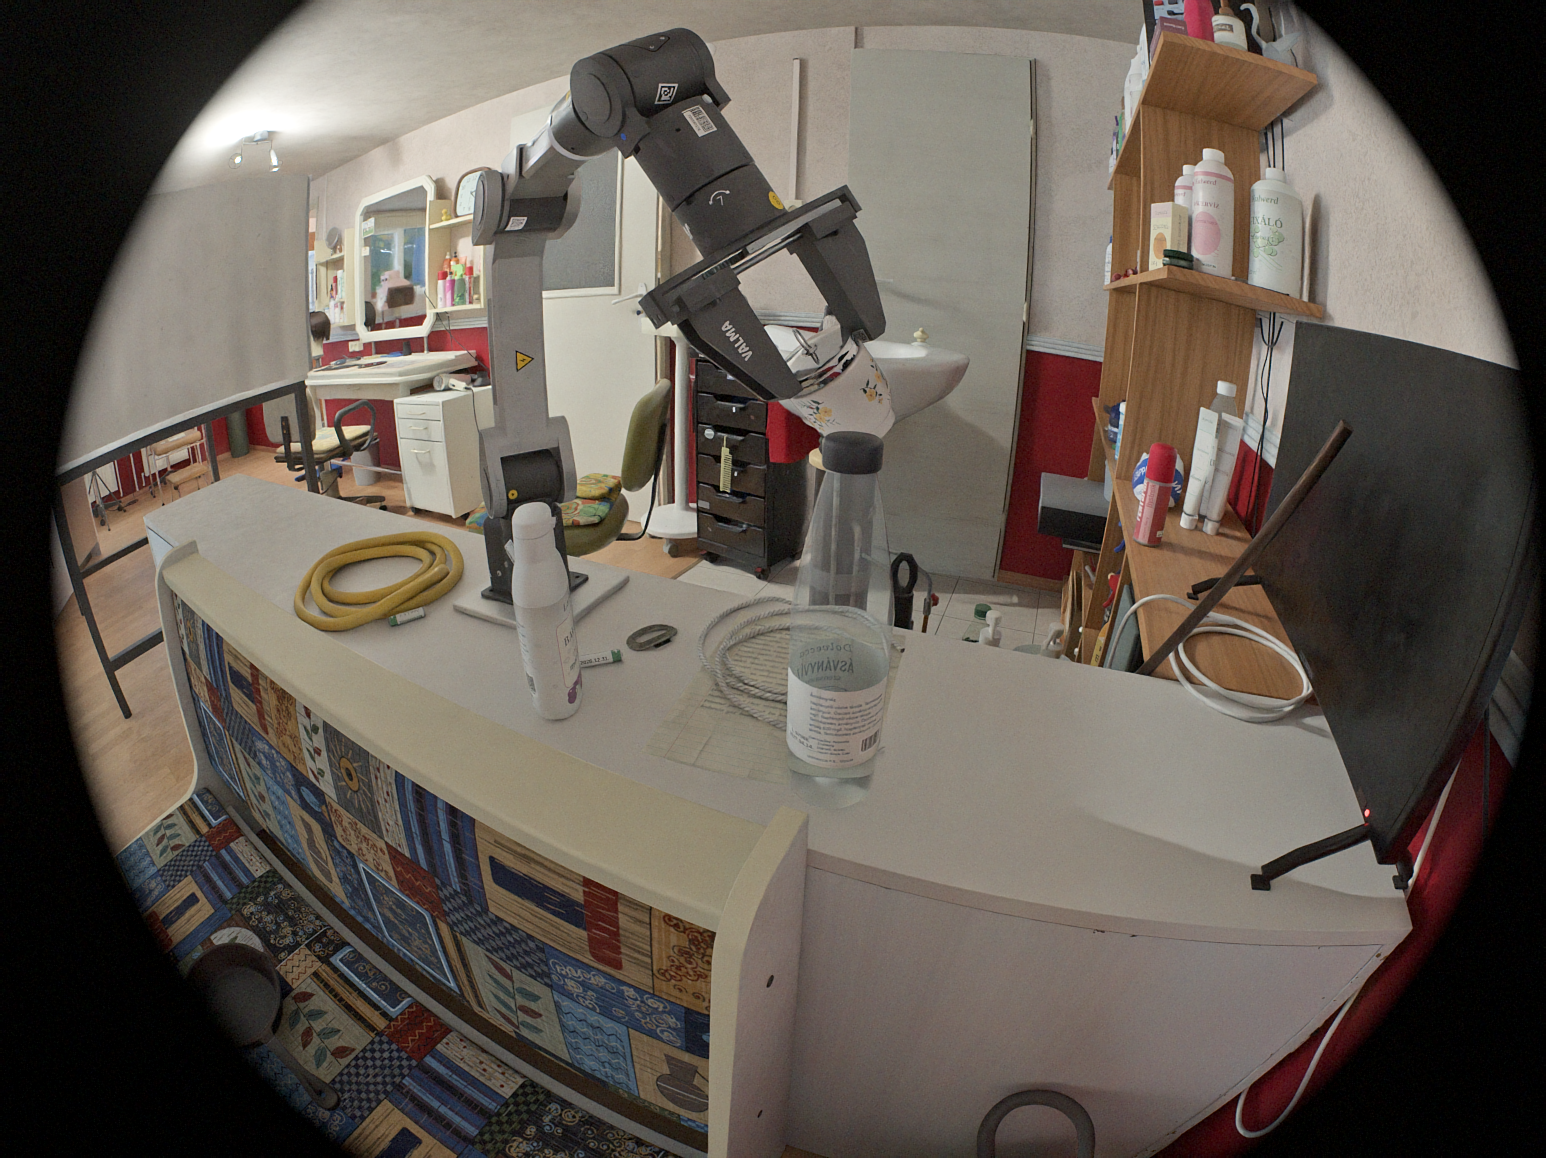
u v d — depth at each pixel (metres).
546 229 0.551
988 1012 0.418
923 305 2.277
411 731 0.445
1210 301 1.013
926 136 2.015
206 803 0.696
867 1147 0.634
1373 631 0.369
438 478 2.895
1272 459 0.905
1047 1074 0.432
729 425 2.393
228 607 0.583
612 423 2.938
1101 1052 0.398
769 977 0.378
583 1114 0.448
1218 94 0.724
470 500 3.018
